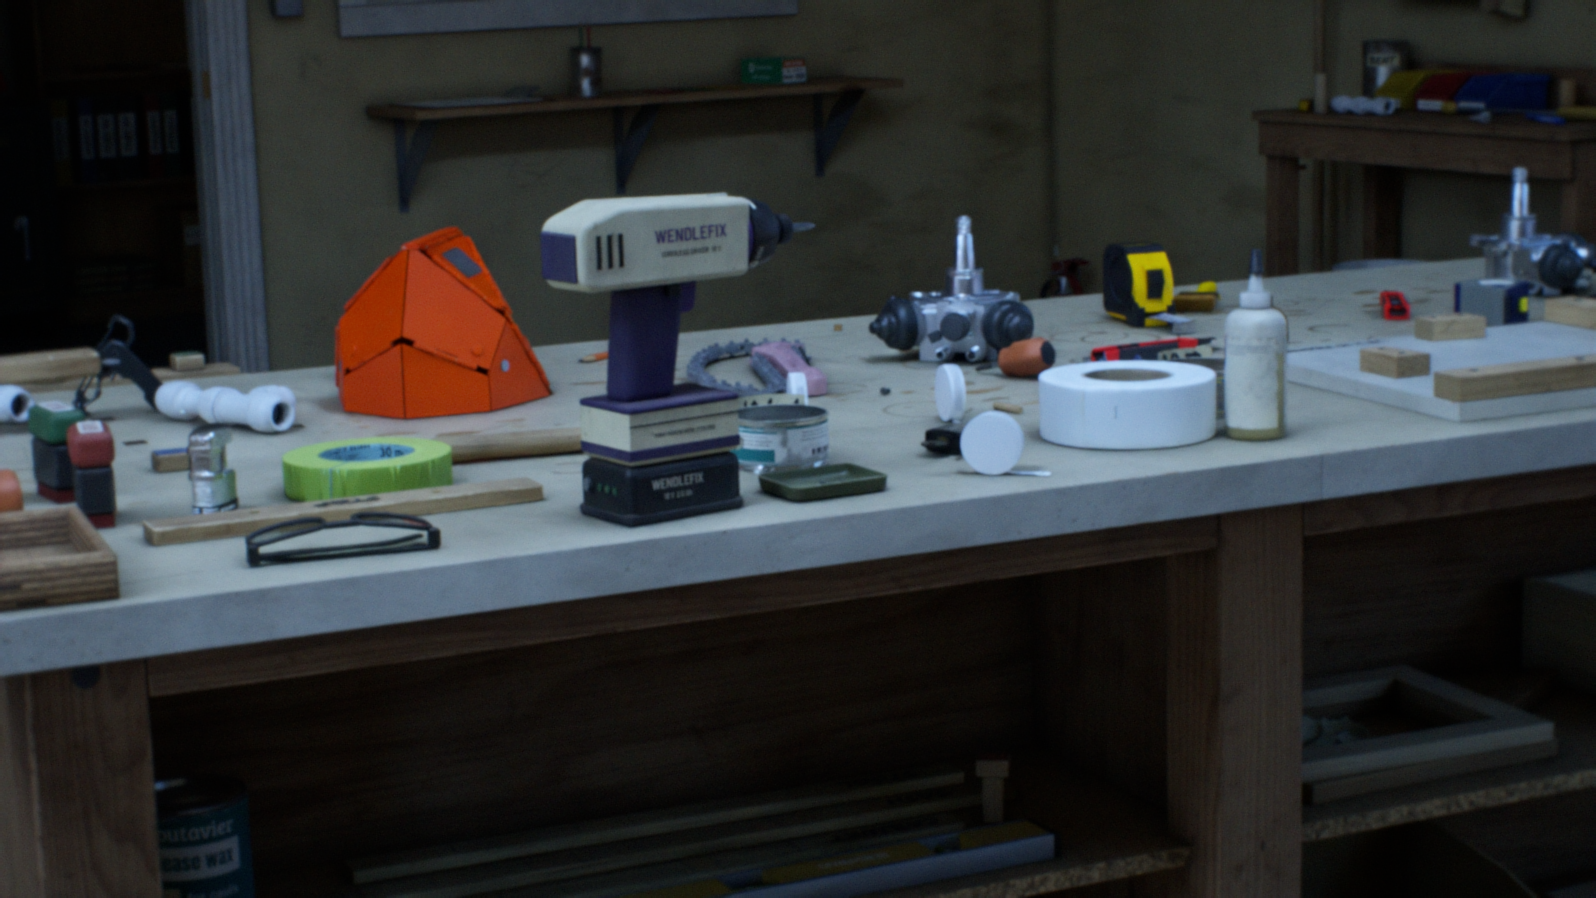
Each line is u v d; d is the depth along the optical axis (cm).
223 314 634.0
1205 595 252.5
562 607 223.9
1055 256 754.6
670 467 221.7
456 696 264.3
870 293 726.1
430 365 271.7
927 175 730.4
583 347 315.0
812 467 235.0
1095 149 734.4
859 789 274.7
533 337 676.3
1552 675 304.8
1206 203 699.4
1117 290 320.9
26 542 216.0
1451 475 247.9
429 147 655.0
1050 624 286.3
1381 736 290.9
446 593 209.9
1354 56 648.8
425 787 264.4
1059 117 745.7
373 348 273.3
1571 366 258.3
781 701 278.9
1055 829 264.5
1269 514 251.3
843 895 247.4
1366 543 306.3
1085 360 289.5
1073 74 738.3
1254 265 247.2
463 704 264.7
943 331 292.5
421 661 262.3
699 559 218.3
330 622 206.4
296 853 260.0
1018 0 737.9
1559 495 265.1
